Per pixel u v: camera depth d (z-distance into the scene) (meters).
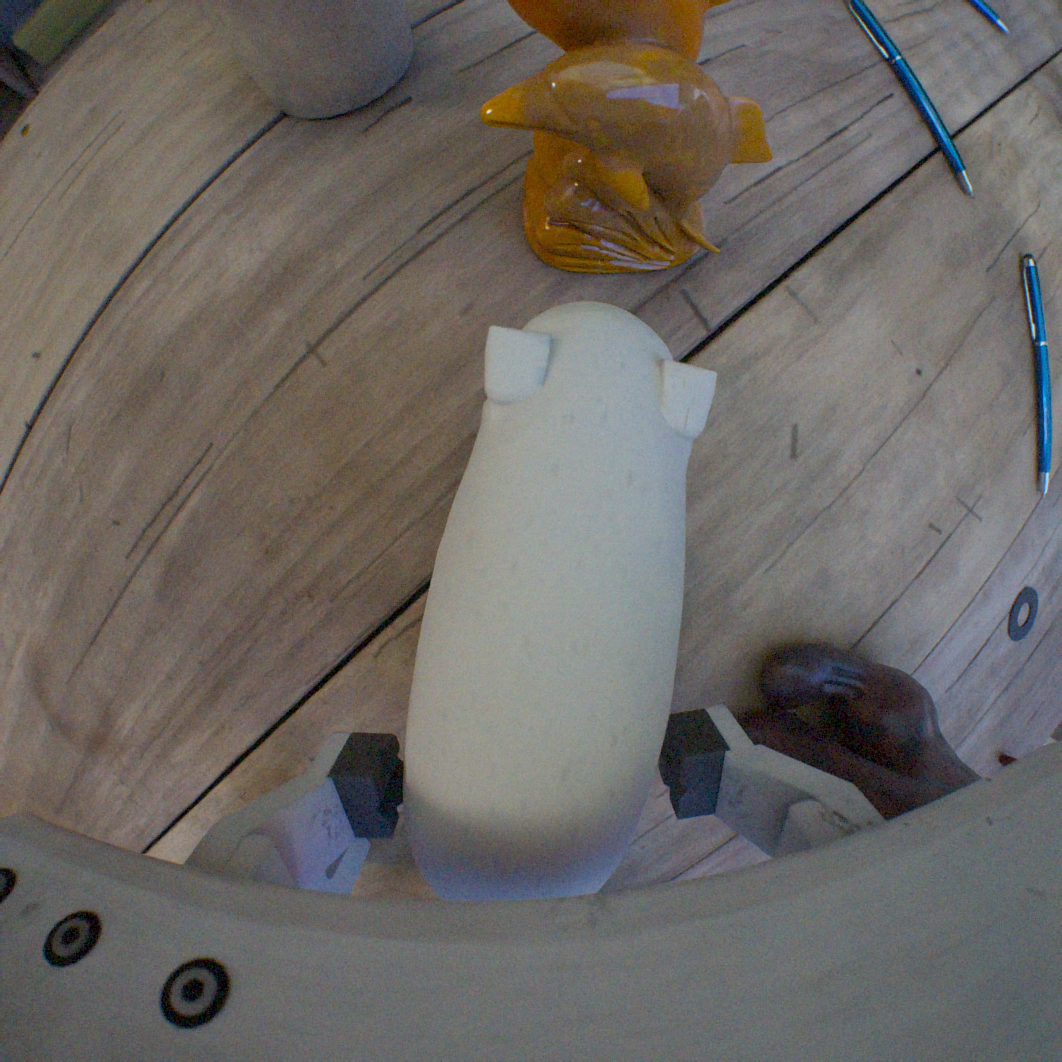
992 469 0.150
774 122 0.126
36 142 0.102
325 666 0.145
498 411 0.072
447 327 0.133
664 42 0.053
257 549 0.139
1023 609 0.163
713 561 0.147
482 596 0.064
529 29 0.116
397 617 0.147
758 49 0.120
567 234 0.114
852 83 0.123
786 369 0.140
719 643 0.152
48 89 0.096
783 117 0.126
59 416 0.126
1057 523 0.158
